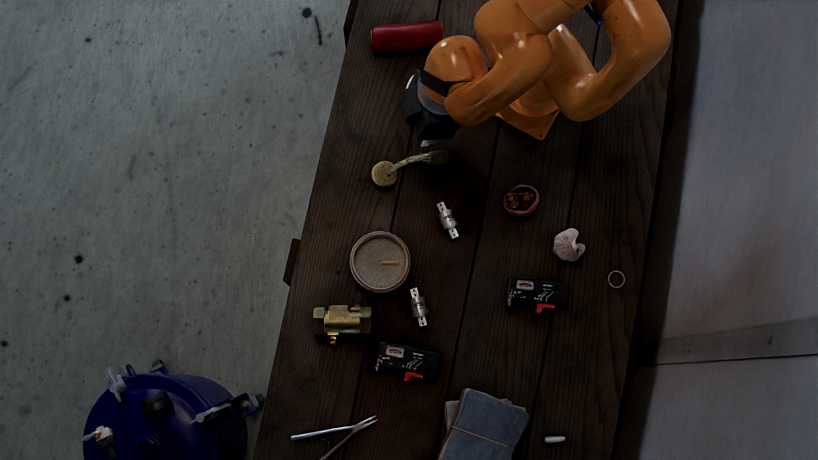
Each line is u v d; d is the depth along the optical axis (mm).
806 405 861
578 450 1384
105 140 2108
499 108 1083
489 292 1423
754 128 1186
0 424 1971
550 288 1406
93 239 2063
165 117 2126
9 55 2136
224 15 2181
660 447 1318
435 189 1449
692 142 1489
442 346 1404
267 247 2081
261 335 2043
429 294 1418
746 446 991
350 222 1432
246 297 2057
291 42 2176
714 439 1100
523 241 1440
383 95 1473
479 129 1471
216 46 2165
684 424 1232
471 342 1407
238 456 1848
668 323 1423
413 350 1379
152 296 2046
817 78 992
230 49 2165
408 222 1437
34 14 2159
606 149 1476
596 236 1448
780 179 1058
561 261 1442
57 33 2153
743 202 1179
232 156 2116
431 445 1375
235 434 1797
